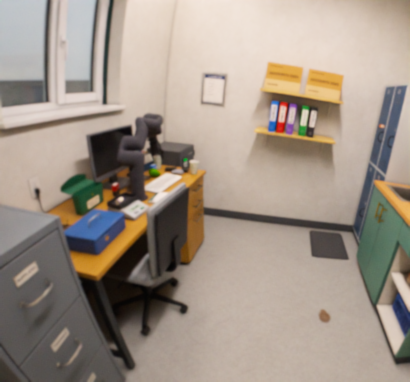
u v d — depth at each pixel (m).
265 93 2.450
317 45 2.326
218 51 2.209
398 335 1.627
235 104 2.448
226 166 2.689
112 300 1.414
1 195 0.709
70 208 1.099
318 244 2.783
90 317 0.776
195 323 1.489
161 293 1.631
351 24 2.276
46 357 0.512
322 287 2.140
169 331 1.367
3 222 0.489
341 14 2.223
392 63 2.482
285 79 2.179
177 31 2.053
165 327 1.384
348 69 2.460
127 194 1.279
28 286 0.481
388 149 2.310
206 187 2.747
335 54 2.383
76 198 1.027
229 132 2.551
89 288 1.410
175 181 1.755
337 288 2.164
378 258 1.970
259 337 1.527
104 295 0.861
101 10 1.200
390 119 2.333
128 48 1.492
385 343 1.669
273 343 1.509
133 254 1.313
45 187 0.992
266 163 2.741
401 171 2.293
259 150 2.674
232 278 1.997
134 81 1.696
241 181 2.780
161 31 1.867
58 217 0.614
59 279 0.617
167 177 1.763
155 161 1.899
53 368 0.533
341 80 2.244
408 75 2.550
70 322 0.653
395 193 1.995
